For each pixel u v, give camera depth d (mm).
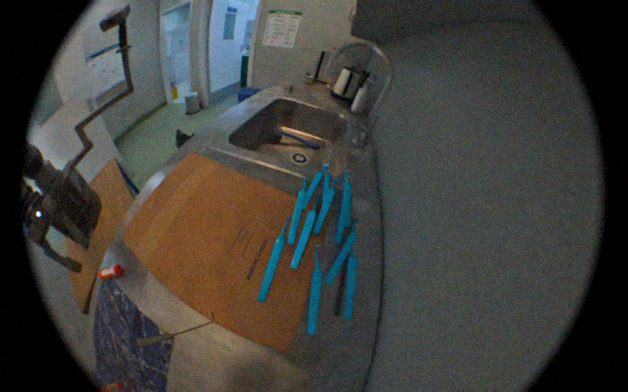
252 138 567
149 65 988
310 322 185
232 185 306
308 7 834
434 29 192
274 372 119
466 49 110
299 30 1083
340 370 137
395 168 384
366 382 123
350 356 157
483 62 83
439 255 166
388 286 248
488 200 108
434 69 235
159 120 1611
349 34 1045
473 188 136
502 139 87
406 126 366
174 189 253
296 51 1303
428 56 254
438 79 225
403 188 323
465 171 156
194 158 318
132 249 143
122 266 113
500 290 51
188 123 1715
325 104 747
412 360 96
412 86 351
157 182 248
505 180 84
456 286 113
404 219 286
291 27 1054
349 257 259
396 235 294
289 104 696
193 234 219
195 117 1840
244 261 225
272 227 277
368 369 147
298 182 364
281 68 1497
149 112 1578
